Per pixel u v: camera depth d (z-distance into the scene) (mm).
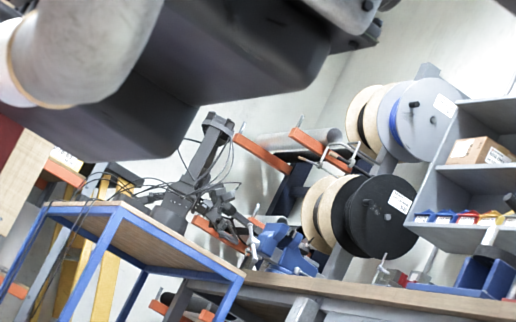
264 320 5005
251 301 4732
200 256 4164
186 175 4398
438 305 3335
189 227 6004
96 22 738
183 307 4864
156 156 1502
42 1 758
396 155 4952
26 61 890
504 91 4976
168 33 1290
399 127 4798
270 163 5960
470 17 5513
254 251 4210
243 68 1278
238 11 1229
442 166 4653
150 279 5922
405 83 4974
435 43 5660
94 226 4735
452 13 5671
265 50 1243
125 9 735
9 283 4596
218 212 4592
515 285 3317
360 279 5160
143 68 1448
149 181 5928
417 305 3417
